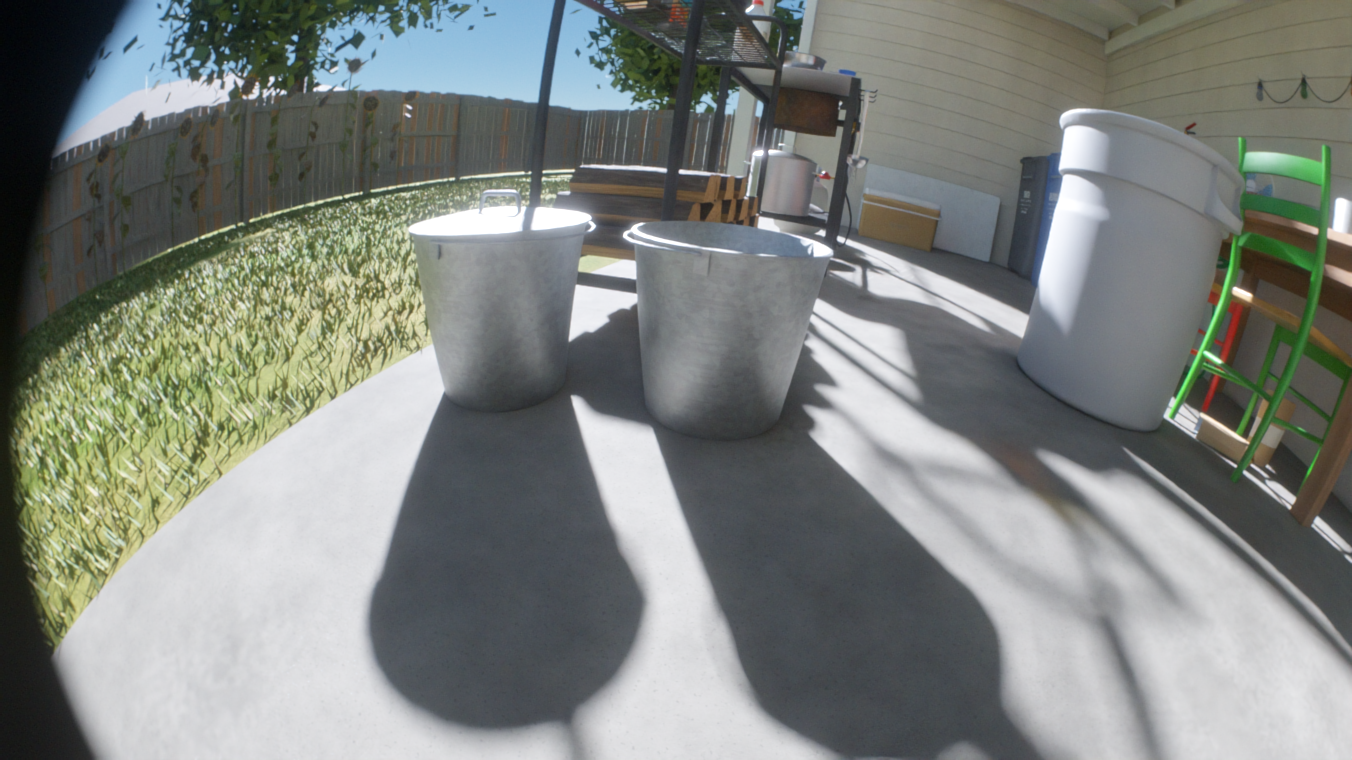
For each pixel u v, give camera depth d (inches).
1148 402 35.26
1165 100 81.38
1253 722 9.76
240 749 4.96
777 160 67.05
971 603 17.65
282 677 8.08
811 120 75.56
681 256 20.81
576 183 37.72
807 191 70.97
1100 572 19.66
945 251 151.52
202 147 83.59
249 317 31.56
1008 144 135.82
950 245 151.01
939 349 47.49
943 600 17.72
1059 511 24.25
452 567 15.01
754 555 18.91
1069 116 33.76
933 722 12.68
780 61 51.64
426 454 20.35
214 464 13.93
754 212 56.82
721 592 16.92
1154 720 11.57
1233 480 31.02
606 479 21.65
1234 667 12.92
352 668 9.85
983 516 23.15
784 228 104.44
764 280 21.41
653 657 13.91
